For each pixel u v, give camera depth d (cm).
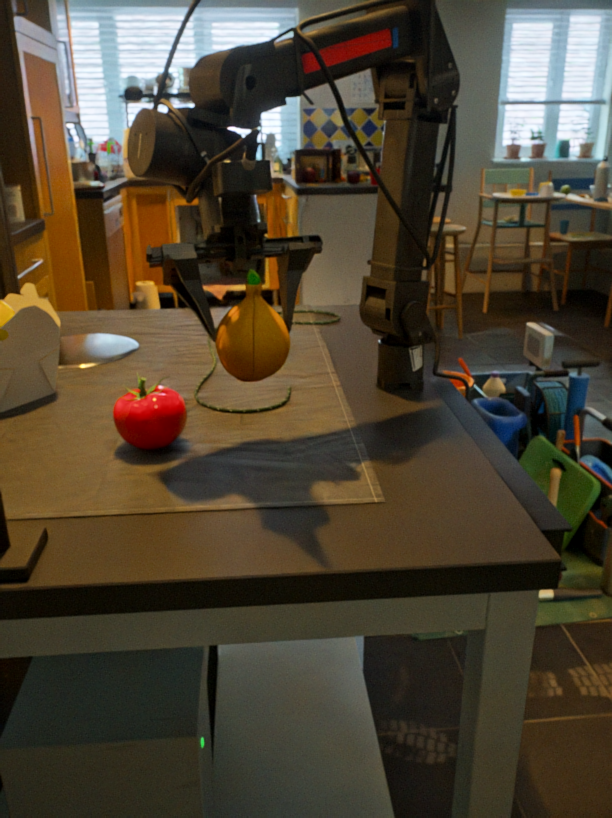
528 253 537.6
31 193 248.0
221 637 57.9
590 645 176.3
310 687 131.6
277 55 68.8
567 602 192.1
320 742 119.8
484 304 496.1
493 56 508.3
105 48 495.6
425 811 133.7
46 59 268.4
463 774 68.2
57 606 54.5
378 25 74.8
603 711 156.3
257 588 55.3
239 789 111.3
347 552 57.8
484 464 72.8
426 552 57.7
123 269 432.0
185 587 54.8
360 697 129.2
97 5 472.9
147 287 463.8
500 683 62.0
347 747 118.7
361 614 58.2
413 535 60.2
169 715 90.2
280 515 63.5
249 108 67.5
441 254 434.0
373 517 63.0
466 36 501.9
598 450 241.4
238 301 514.6
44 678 96.5
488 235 554.0
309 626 58.2
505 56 521.3
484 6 496.2
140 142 65.9
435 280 455.7
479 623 59.5
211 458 74.5
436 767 142.9
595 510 212.1
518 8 498.2
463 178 536.6
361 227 389.4
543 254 544.4
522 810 133.9
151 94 467.8
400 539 59.6
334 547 58.5
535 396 261.1
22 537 58.2
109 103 508.1
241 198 66.3
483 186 512.3
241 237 67.4
